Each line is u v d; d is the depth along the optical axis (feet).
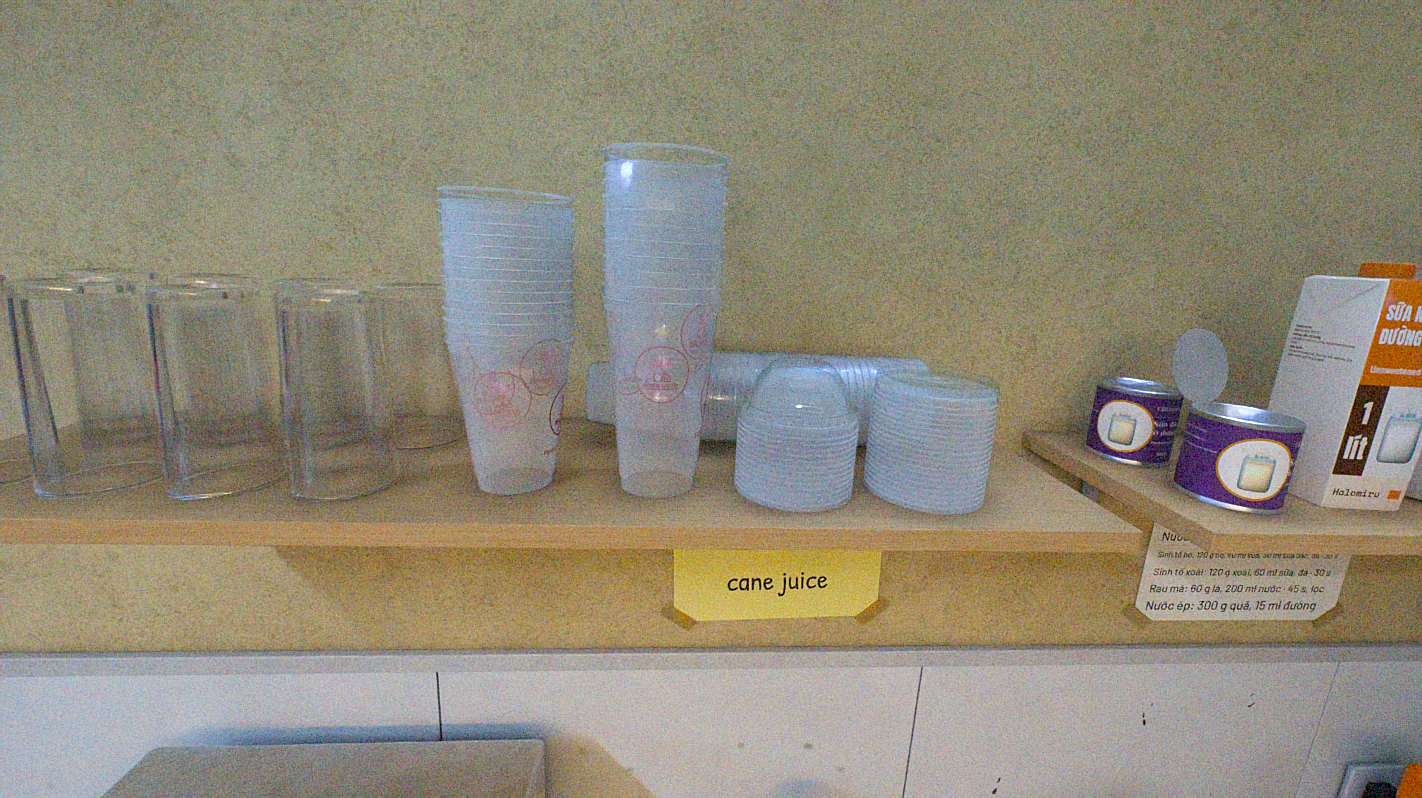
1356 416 1.540
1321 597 2.497
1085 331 2.140
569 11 1.766
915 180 1.966
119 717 2.120
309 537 1.217
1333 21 1.963
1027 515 1.443
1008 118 1.946
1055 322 2.122
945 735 2.454
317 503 1.295
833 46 1.850
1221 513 1.524
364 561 2.106
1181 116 1.992
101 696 2.096
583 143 1.853
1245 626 2.506
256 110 1.756
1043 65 1.917
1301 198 2.094
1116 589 2.407
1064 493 1.601
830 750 2.421
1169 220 2.072
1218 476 1.561
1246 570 2.433
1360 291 1.530
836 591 2.290
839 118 1.901
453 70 1.776
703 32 1.810
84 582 2.037
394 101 1.781
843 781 2.463
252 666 2.117
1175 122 1.995
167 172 1.773
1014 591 2.368
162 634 2.104
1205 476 1.588
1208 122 2.005
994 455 1.894
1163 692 2.500
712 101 1.857
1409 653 2.565
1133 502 1.660
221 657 2.102
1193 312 2.159
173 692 2.116
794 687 2.336
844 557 2.259
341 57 1.743
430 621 2.181
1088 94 1.950
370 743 2.031
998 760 2.508
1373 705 2.617
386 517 1.248
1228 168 2.047
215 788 1.834
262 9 1.699
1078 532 1.371
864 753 2.439
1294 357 1.701
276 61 1.731
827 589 2.285
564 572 2.181
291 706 2.168
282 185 1.807
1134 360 2.182
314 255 1.860
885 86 1.890
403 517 1.253
